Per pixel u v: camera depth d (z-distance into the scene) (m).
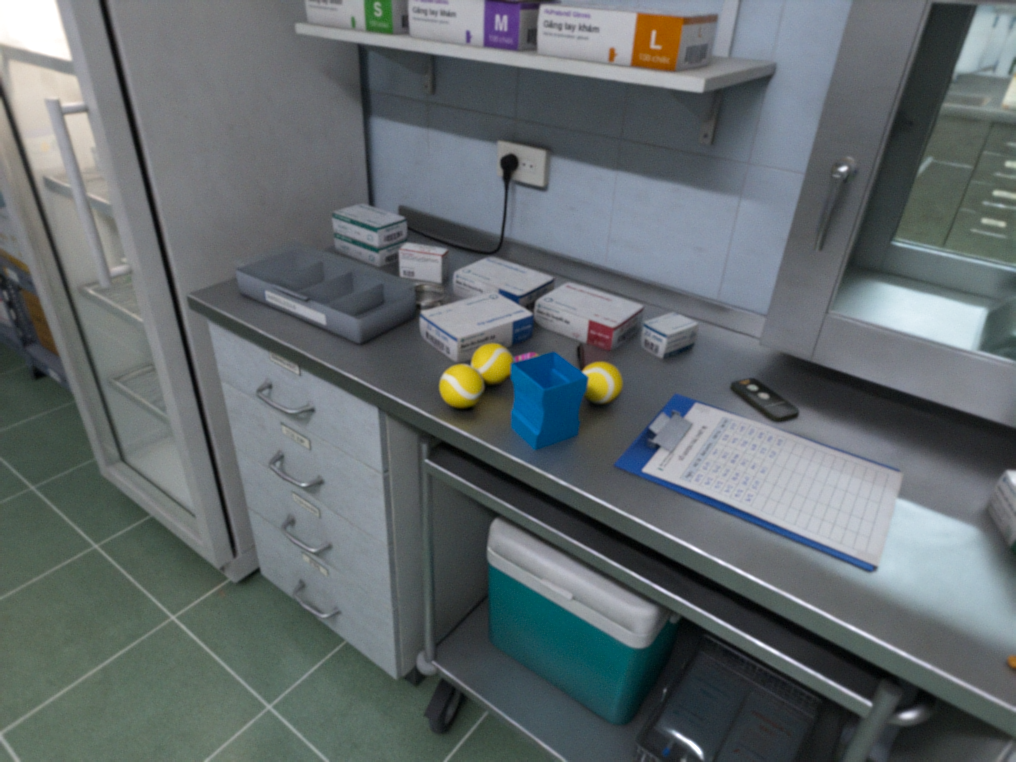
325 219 1.659
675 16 0.913
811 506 0.885
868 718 0.839
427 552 1.313
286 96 1.462
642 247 1.375
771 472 0.939
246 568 1.863
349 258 1.541
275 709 1.583
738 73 0.986
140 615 1.789
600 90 1.296
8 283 2.552
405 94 1.590
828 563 0.805
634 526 0.862
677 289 1.354
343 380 1.133
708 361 1.204
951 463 0.980
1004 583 0.790
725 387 1.132
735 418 1.046
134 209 1.294
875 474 0.946
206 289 1.373
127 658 1.681
